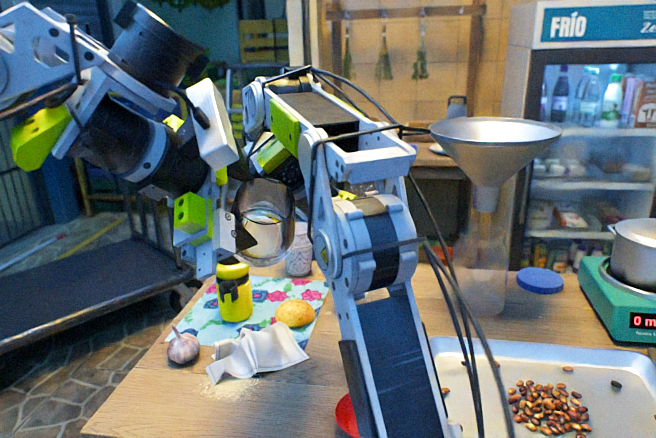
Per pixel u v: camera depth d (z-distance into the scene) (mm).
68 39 347
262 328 917
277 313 920
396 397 407
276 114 501
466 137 938
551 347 800
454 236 2709
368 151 393
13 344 1884
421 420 409
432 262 402
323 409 717
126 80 370
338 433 673
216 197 471
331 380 776
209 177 458
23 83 348
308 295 1019
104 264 2477
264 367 793
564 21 1789
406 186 2789
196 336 899
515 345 810
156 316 2544
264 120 569
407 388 412
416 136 2345
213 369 796
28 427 1843
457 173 2096
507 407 277
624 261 876
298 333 898
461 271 1106
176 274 2348
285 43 3325
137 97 383
